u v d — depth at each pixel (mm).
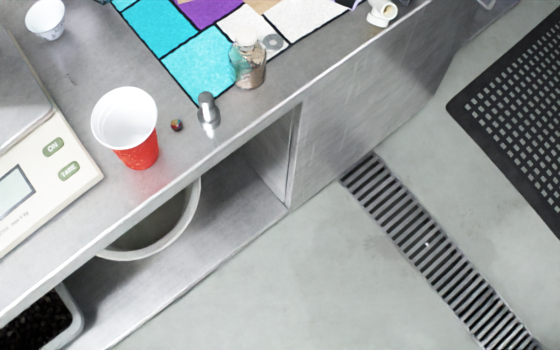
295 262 1593
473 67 1823
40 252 703
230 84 785
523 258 1596
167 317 1534
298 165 1193
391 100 1298
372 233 1624
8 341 1271
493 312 1541
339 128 1185
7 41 730
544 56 1840
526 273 1580
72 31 822
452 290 1654
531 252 1603
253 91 786
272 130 1146
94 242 711
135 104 689
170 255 1414
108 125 691
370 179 1776
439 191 1669
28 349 1269
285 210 1458
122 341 1507
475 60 1833
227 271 1583
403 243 1706
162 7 832
